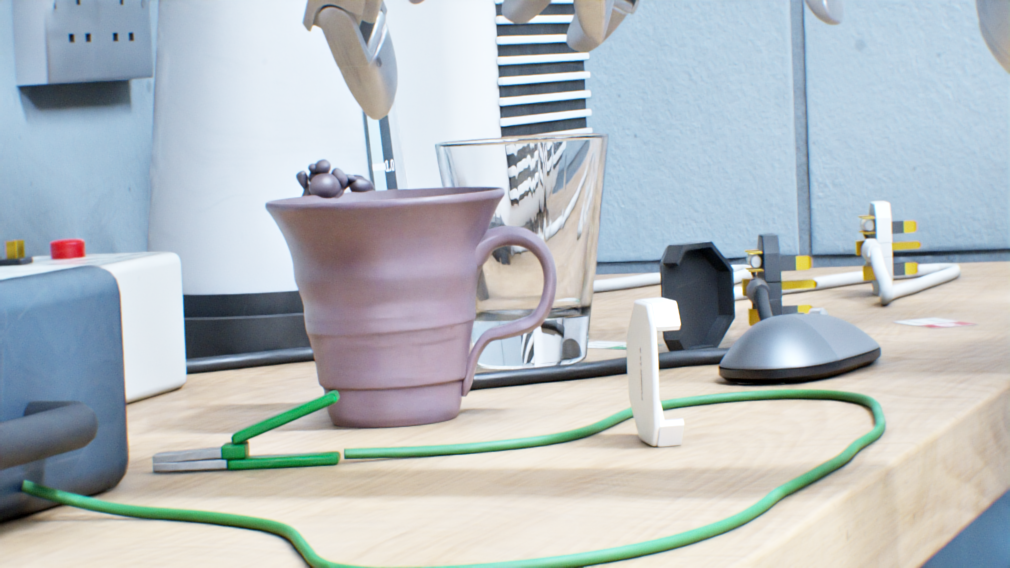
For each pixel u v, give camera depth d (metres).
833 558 1.002
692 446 1.166
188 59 1.630
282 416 1.170
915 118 2.078
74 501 1.061
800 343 1.367
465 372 1.301
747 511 0.967
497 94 1.852
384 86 1.146
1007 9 0.995
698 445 1.168
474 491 1.077
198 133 1.624
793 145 2.110
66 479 1.093
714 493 1.038
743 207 2.125
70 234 1.900
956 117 2.068
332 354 1.285
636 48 2.144
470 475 1.120
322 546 0.972
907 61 2.077
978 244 2.068
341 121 1.627
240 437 1.171
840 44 2.093
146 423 1.355
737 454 1.135
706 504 1.014
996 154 2.060
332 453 1.172
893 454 1.110
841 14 1.455
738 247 2.128
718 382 1.386
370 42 1.136
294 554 0.959
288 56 1.617
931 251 2.084
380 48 1.139
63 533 1.033
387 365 1.275
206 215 1.620
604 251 2.163
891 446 1.132
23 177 1.843
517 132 1.878
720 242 2.133
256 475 1.155
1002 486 1.301
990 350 1.457
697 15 2.127
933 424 1.190
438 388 1.287
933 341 1.517
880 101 2.085
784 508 0.995
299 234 1.277
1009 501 1.569
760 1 2.110
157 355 1.467
